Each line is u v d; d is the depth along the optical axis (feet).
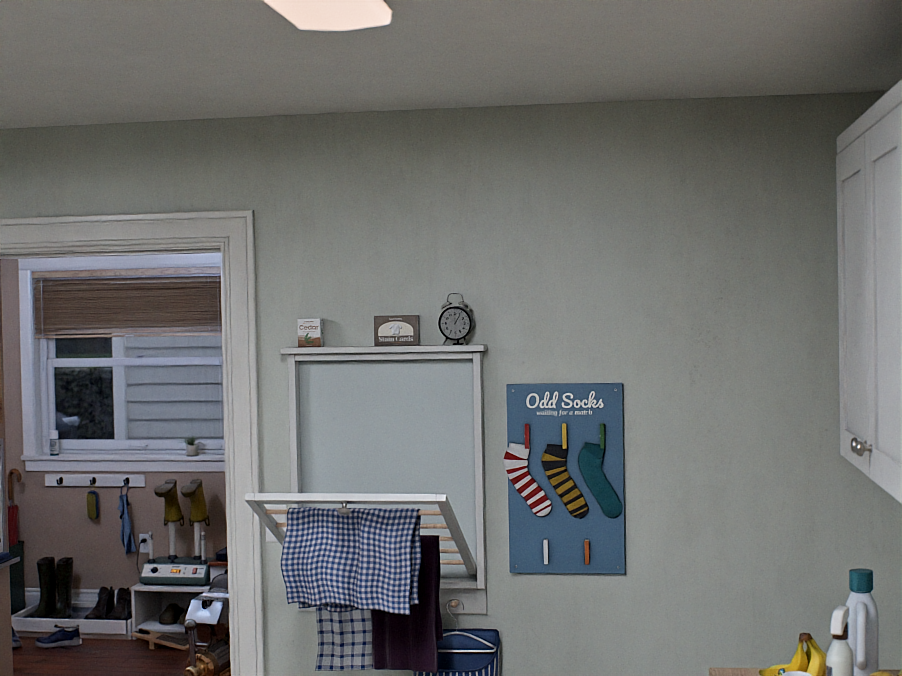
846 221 10.420
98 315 26.011
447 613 13.004
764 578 12.528
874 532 12.362
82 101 11.988
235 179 13.231
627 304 12.666
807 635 10.247
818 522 12.439
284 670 13.273
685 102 12.538
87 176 13.471
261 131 13.179
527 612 12.883
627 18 8.973
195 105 12.388
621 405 12.639
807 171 12.380
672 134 12.564
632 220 12.640
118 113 12.765
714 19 9.041
